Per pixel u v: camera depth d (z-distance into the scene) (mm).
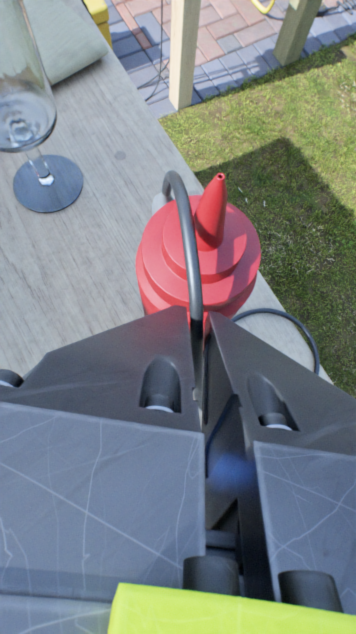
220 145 1398
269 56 1552
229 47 1555
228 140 1406
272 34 1596
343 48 1585
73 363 63
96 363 65
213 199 91
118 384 59
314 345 287
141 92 1456
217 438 74
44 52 339
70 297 292
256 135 1421
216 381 81
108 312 290
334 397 71
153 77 1434
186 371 69
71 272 298
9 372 55
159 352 75
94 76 362
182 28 1126
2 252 300
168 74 1492
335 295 1236
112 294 295
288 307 1212
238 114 1449
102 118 347
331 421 62
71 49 342
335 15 1640
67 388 55
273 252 1266
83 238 308
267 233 1294
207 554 51
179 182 106
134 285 298
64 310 288
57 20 347
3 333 280
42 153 332
